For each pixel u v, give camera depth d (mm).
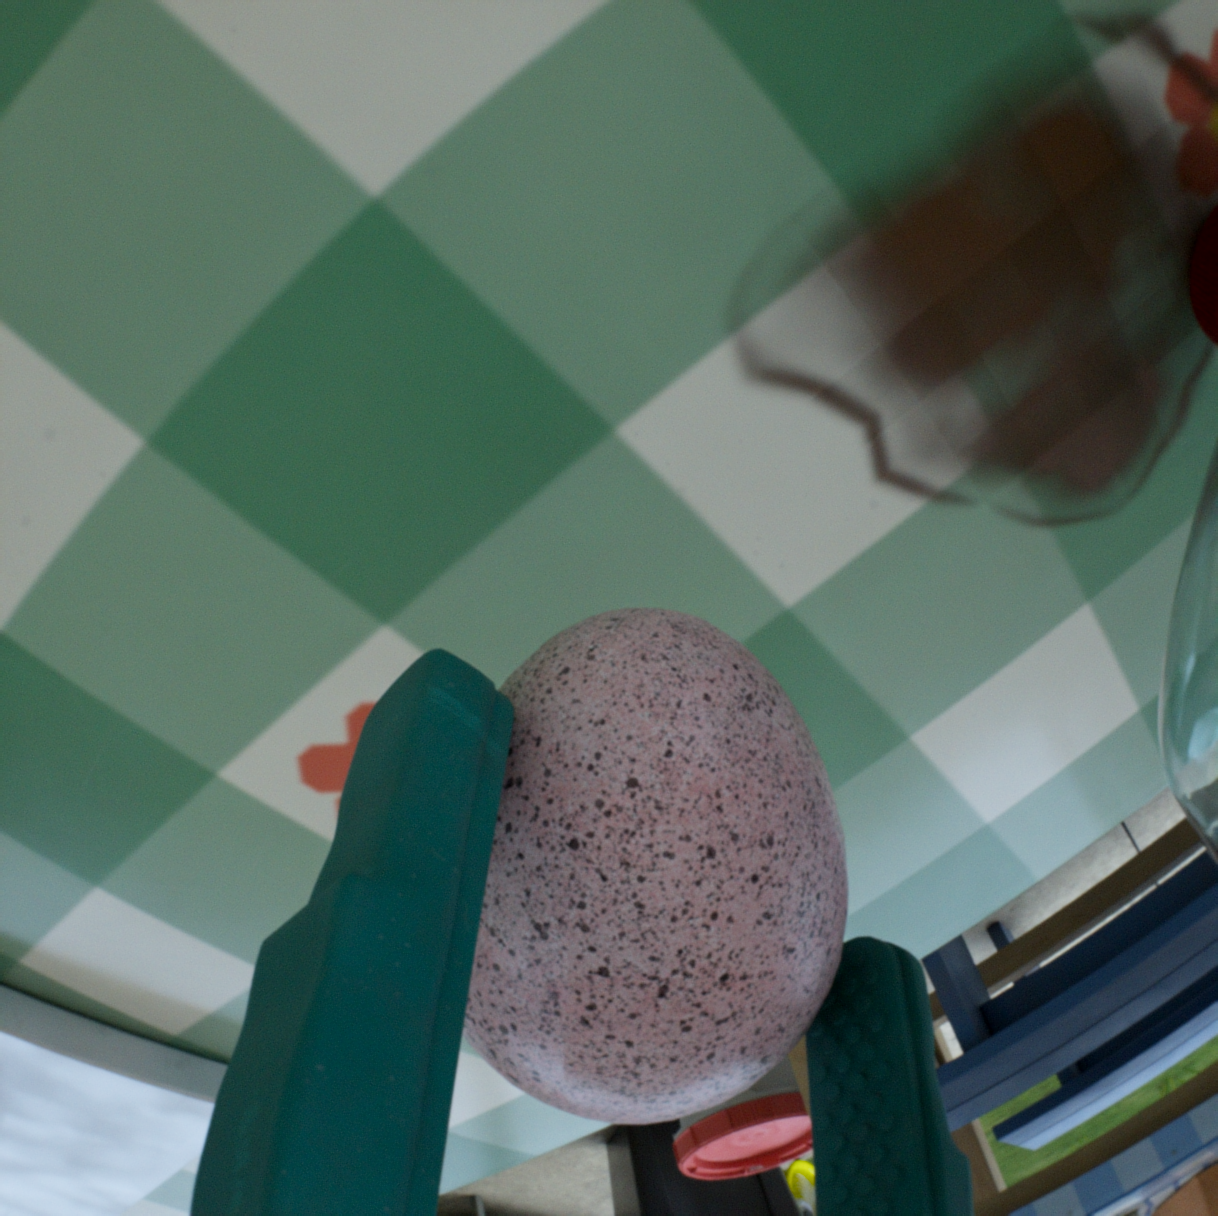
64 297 146
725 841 108
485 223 156
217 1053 293
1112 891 1598
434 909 84
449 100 142
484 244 159
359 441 176
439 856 89
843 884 124
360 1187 60
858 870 288
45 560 175
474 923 87
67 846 222
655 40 142
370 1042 70
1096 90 157
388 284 159
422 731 100
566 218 159
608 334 173
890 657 235
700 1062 111
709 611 215
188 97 132
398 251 156
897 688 242
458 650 208
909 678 241
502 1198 2349
